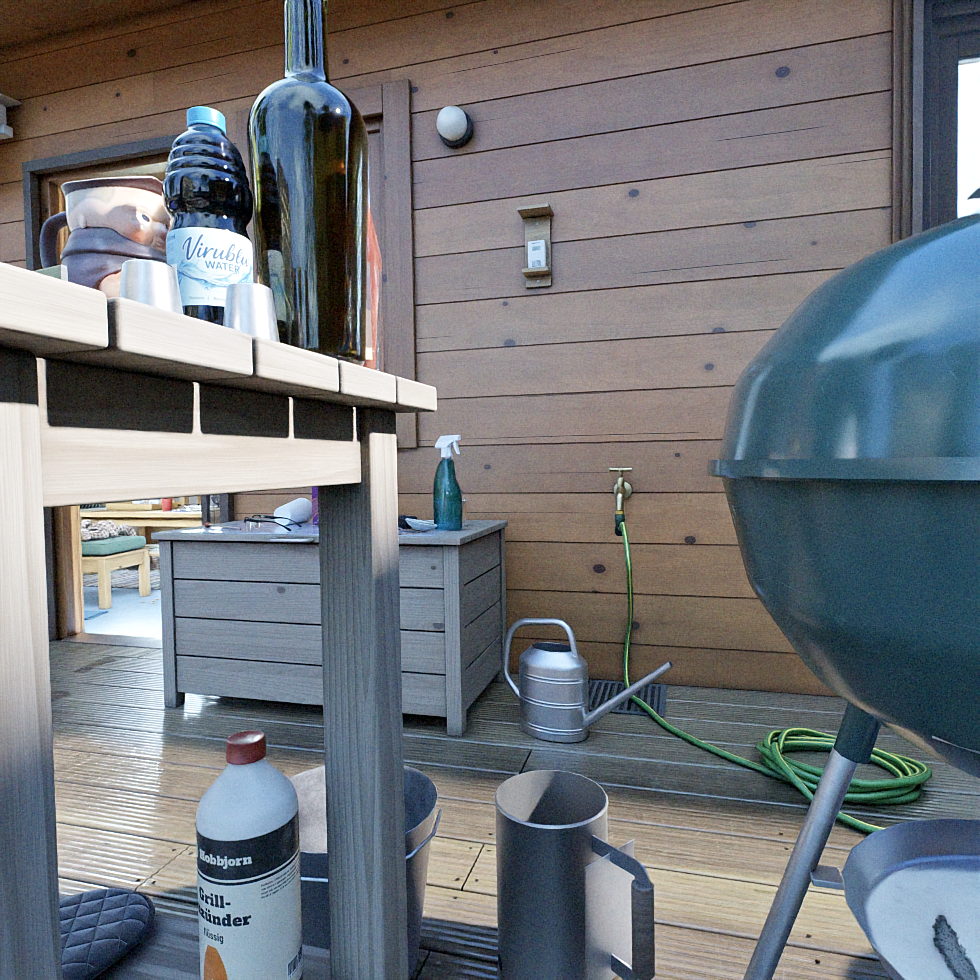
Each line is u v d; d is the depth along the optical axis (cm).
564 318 230.9
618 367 226.6
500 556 228.6
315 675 198.2
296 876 58.2
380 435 59.4
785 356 40.0
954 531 30.2
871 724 52.7
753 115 212.0
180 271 43.3
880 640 34.9
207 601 207.6
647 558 226.4
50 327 24.9
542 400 234.2
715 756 170.6
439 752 176.2
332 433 53.2
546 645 193.5
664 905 114.1
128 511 472.2
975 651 30.9
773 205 211.4
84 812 148.3
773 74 209.9
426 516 247.8
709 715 197.9
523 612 239.1
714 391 218.4
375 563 58.3
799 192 209.2
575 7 225.8
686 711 201.3
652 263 222.2
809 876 57.1
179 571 210.0
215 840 54.4
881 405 32.6
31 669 27.3
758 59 211.0
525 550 238.0
